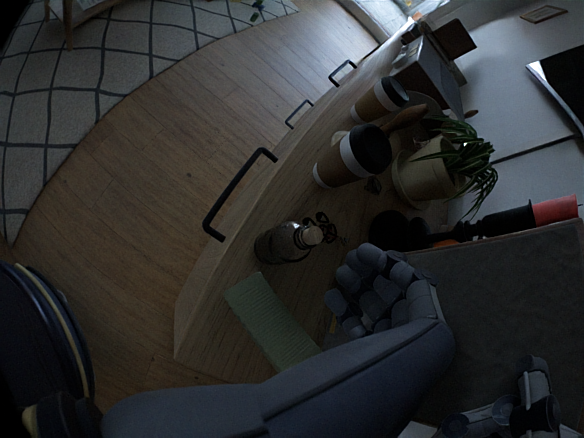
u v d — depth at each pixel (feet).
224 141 2.693
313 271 0.939
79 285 1.114
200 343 0.561
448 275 0.608
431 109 1.428
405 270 0.351
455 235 1.021
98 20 1.027
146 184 1.894
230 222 1.150
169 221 2.041
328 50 4.802
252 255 0.773
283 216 0.899
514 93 2.374
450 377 0.447
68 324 0.749
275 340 0.673
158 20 1.888
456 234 1.009
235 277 0.709
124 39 1.511
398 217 1.308
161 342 1.643
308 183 1.024
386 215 1.273
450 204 2.138
